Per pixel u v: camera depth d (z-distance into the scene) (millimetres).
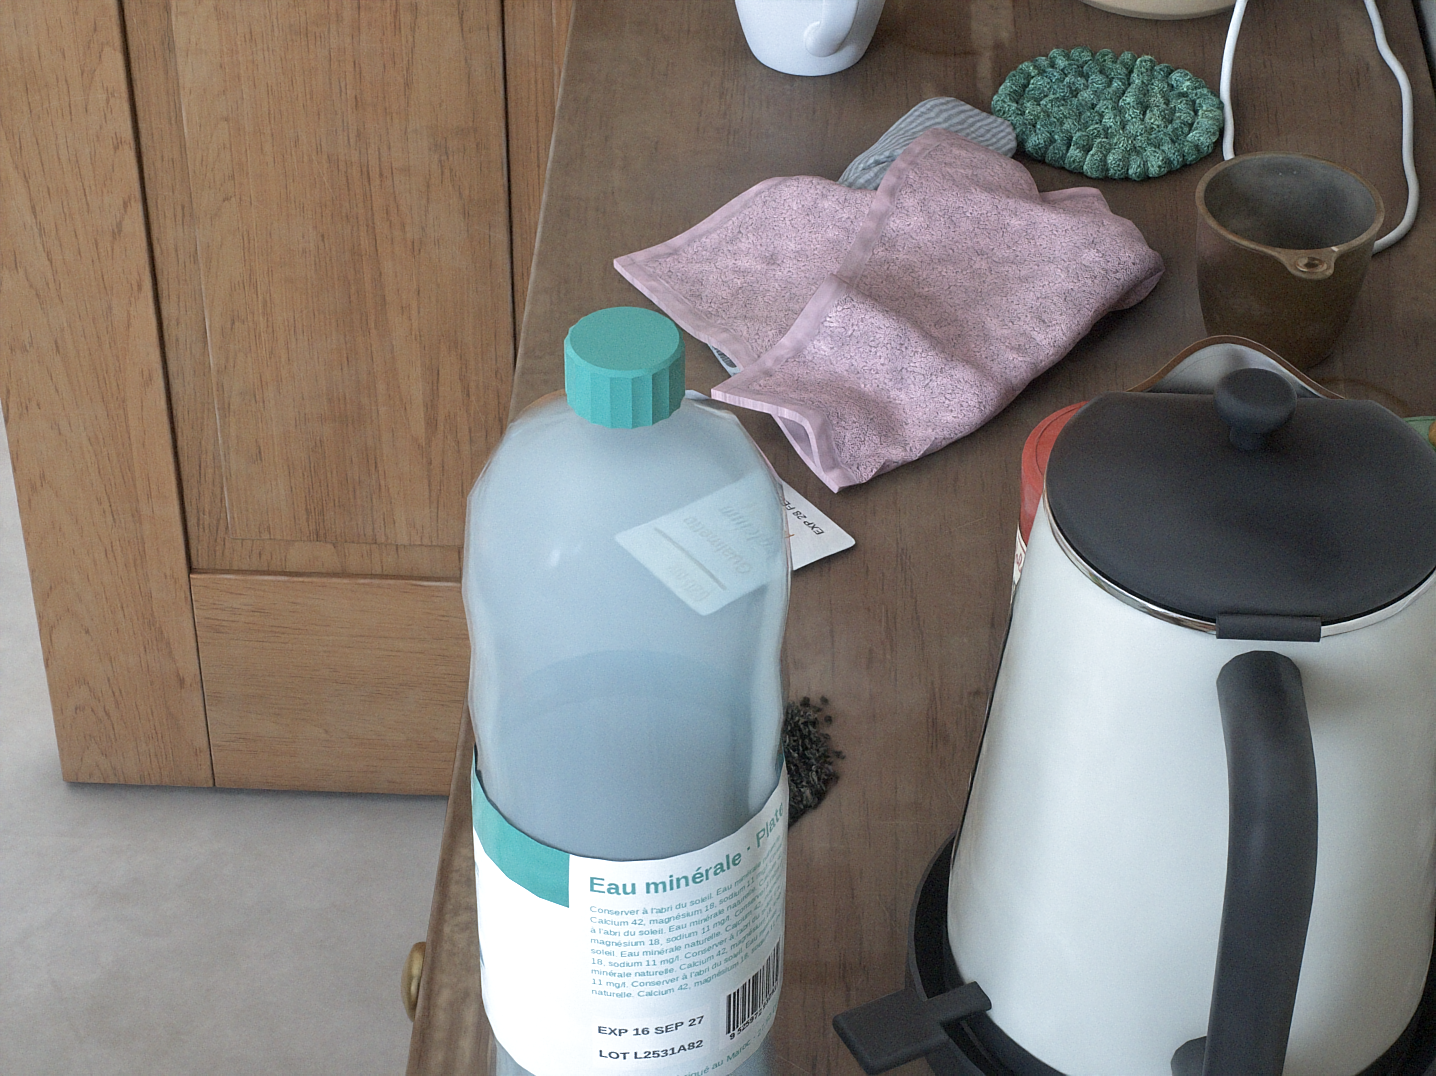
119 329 2059
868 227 1374
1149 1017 976
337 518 2153
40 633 2227
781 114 1497
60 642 2231
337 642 2220
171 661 2238
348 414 2097
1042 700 951
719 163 1465
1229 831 868
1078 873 963
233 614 2208
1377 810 944
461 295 2033
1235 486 925
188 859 2270
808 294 1352
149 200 2004
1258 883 859
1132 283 1352
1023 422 1317
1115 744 932
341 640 2219
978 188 1391
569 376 803
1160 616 902
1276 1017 885
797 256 1378
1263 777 861
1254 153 1345
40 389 2092
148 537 2168
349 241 2011
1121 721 927
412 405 2090
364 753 2286
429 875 2260
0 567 2514
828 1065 1049
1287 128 1492
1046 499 938
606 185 1450
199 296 2049
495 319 2044
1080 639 927
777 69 1525
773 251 1385
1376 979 986
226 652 2230
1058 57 1519
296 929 2219
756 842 878
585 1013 897
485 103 1943
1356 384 1339
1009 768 978
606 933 875
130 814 2304
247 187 1988
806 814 1139
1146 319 1374
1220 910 949
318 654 2228
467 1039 1057
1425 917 1002
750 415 1319
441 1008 1067
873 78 1523
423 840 2287
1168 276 1399
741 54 1539
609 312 811
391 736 2274
